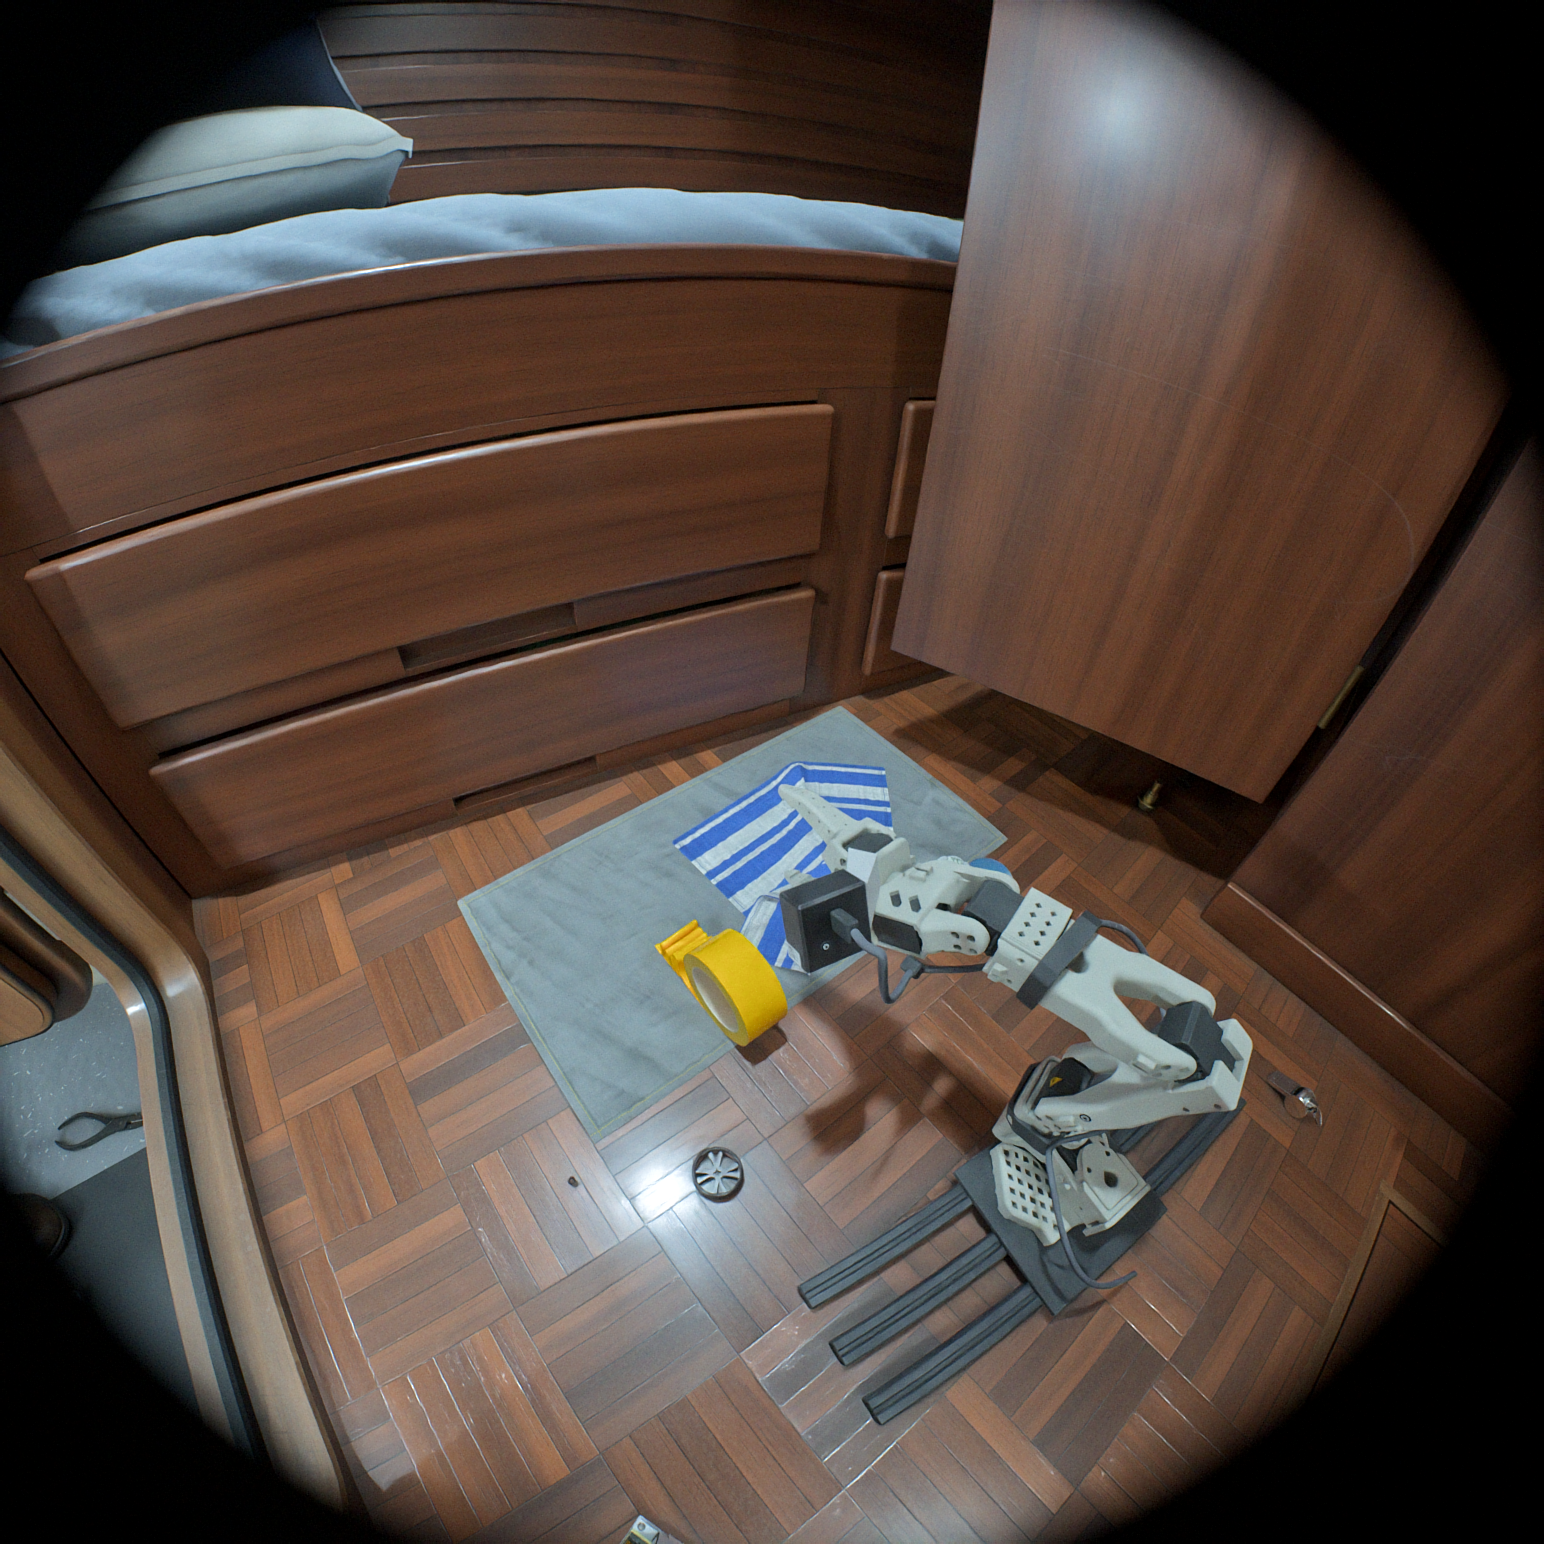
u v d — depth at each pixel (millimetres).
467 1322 372
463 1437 313
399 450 465
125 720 453
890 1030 568
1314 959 545
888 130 1006
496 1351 359
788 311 532
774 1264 420
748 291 505
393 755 621
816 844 706
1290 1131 469
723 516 627
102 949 449
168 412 357
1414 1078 472
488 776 697
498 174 824
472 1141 475
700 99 859
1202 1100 279
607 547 592
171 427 364
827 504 696
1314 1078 505
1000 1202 424
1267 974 597
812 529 685
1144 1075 289
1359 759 464
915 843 734
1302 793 521
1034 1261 395
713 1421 336
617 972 603
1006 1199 418
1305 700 503
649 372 519
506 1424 323
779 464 615
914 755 844
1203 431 440
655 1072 533
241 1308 338
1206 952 622
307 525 448
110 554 376
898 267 533
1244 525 461
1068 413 496
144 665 438
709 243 459
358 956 593
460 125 749
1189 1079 290
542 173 851
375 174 402
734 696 794
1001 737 878
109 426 339
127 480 367
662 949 611
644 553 614
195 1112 441
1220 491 458
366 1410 315
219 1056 486
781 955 619
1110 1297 388
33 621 380
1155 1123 473
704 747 841
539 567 573
